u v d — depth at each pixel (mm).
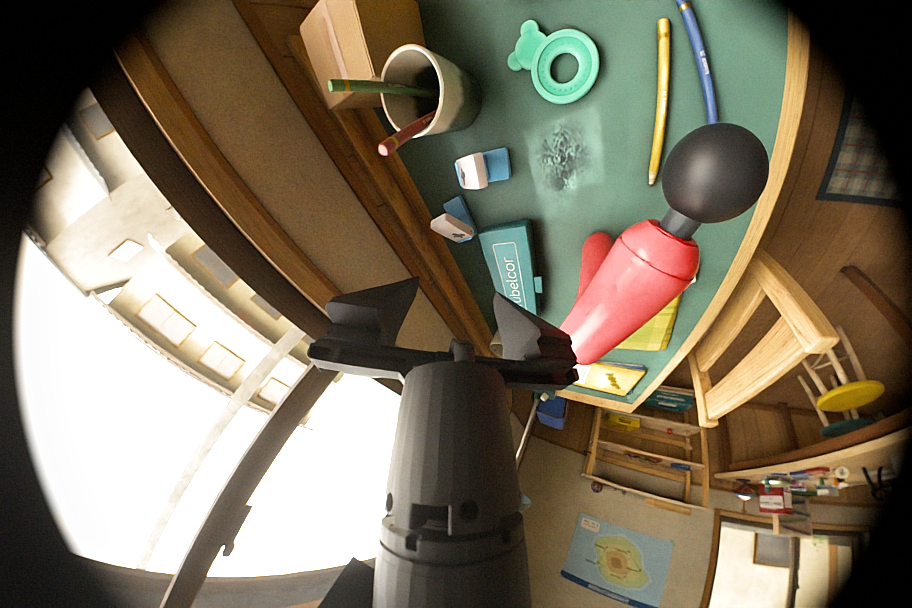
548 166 182
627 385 422
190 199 95
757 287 154
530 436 1607
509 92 132
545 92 115
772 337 125
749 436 659
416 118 153
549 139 158
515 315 127
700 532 521
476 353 625
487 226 288
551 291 338
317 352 85
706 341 315
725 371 798
